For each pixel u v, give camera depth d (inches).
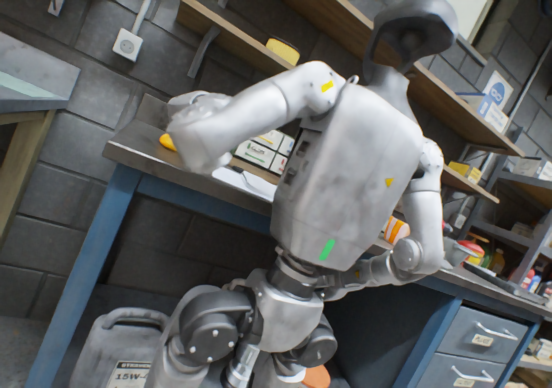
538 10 66.93
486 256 73.71
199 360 18.91
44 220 42.39
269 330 19.34
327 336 22.82
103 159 42.95
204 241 51.87
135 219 46.68
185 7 34.49
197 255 52.06
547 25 69.20
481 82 66.24
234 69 46.32
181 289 52.65
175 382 19.84
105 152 19.14
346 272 27.03
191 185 21.70
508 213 82.77
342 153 17.30
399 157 18.98
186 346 18.12
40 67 36.96
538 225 71.45
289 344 20.37
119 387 28.62
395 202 20.39
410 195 21.76
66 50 38.21
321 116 18.20
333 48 51.41
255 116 14.49
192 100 21.79
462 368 45.27
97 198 43.97
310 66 16.19
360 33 44.61
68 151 41.14
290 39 48.30
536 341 82.11
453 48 60.93
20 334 42.03
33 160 37.97
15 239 41.50
